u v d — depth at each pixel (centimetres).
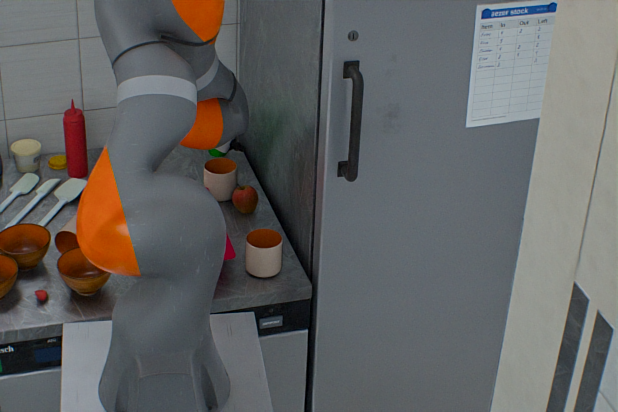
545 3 217.7
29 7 260.7
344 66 211.5
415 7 209.7
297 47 229.8
